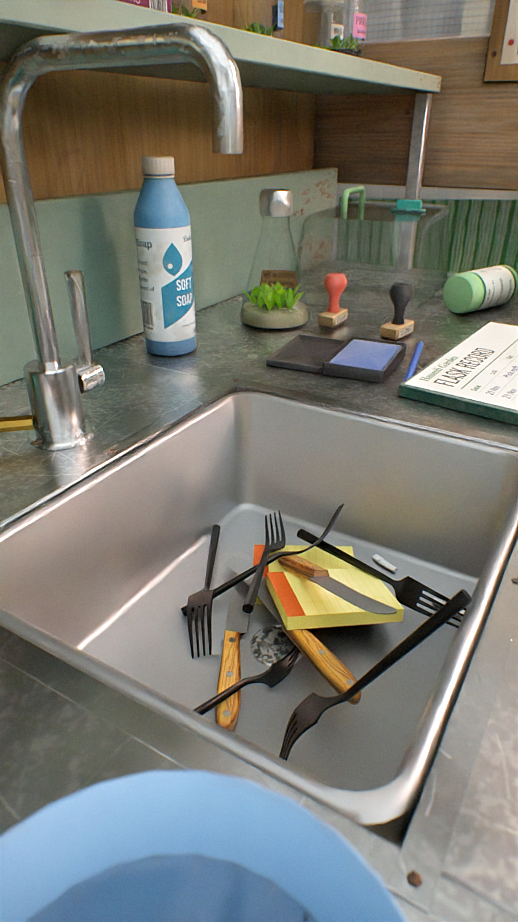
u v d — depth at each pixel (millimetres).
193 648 517
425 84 1004
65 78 702
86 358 548
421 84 988
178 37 331
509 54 1006
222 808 200
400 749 433
